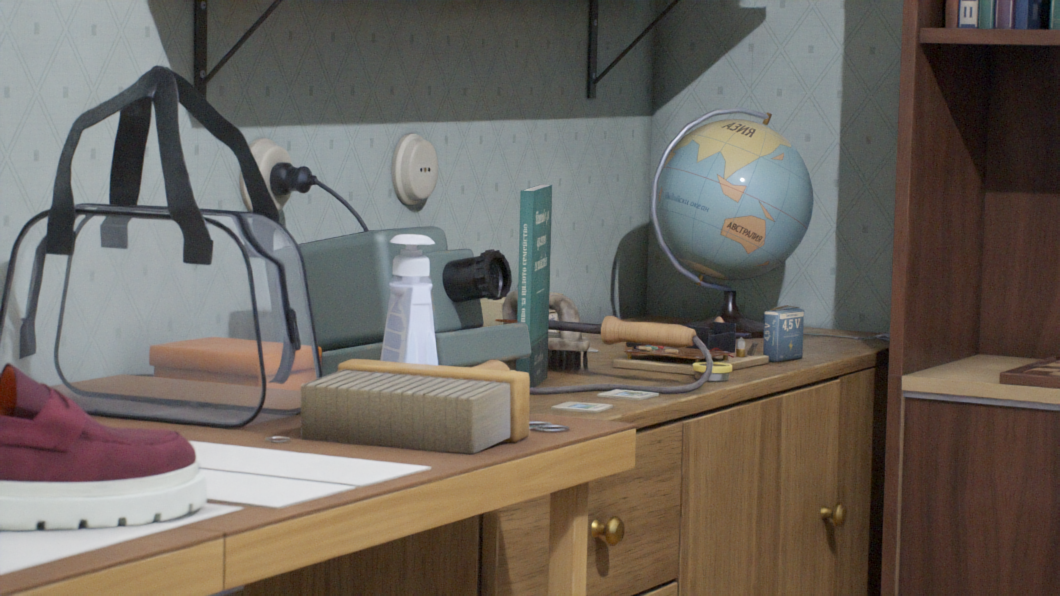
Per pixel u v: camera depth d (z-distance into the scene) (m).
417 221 3.236
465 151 3.330
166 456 1.863
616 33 3.687
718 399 2.974
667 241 3.534
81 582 1.691
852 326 3.689
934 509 3.327
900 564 3.352
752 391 3.059
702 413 2.960
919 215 3.339
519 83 3.445
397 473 2.082
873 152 3.657
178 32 2.776
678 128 3.789
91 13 2.646
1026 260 3.543
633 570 2.799
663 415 2.847
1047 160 3.521
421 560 2.564
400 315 2.367
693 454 2.918
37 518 1.812
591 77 3.616
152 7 2.734
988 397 3.274
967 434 3.300
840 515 3.253
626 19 3.712
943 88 3.386
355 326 2.750
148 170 2.745
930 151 3.359
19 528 1.810
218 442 2.229
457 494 2.117
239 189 2.893
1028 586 3.279
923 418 3.325
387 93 3.154
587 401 2.850
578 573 2.369
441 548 2.553
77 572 1.687
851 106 3.667
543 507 2.607
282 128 2.960
